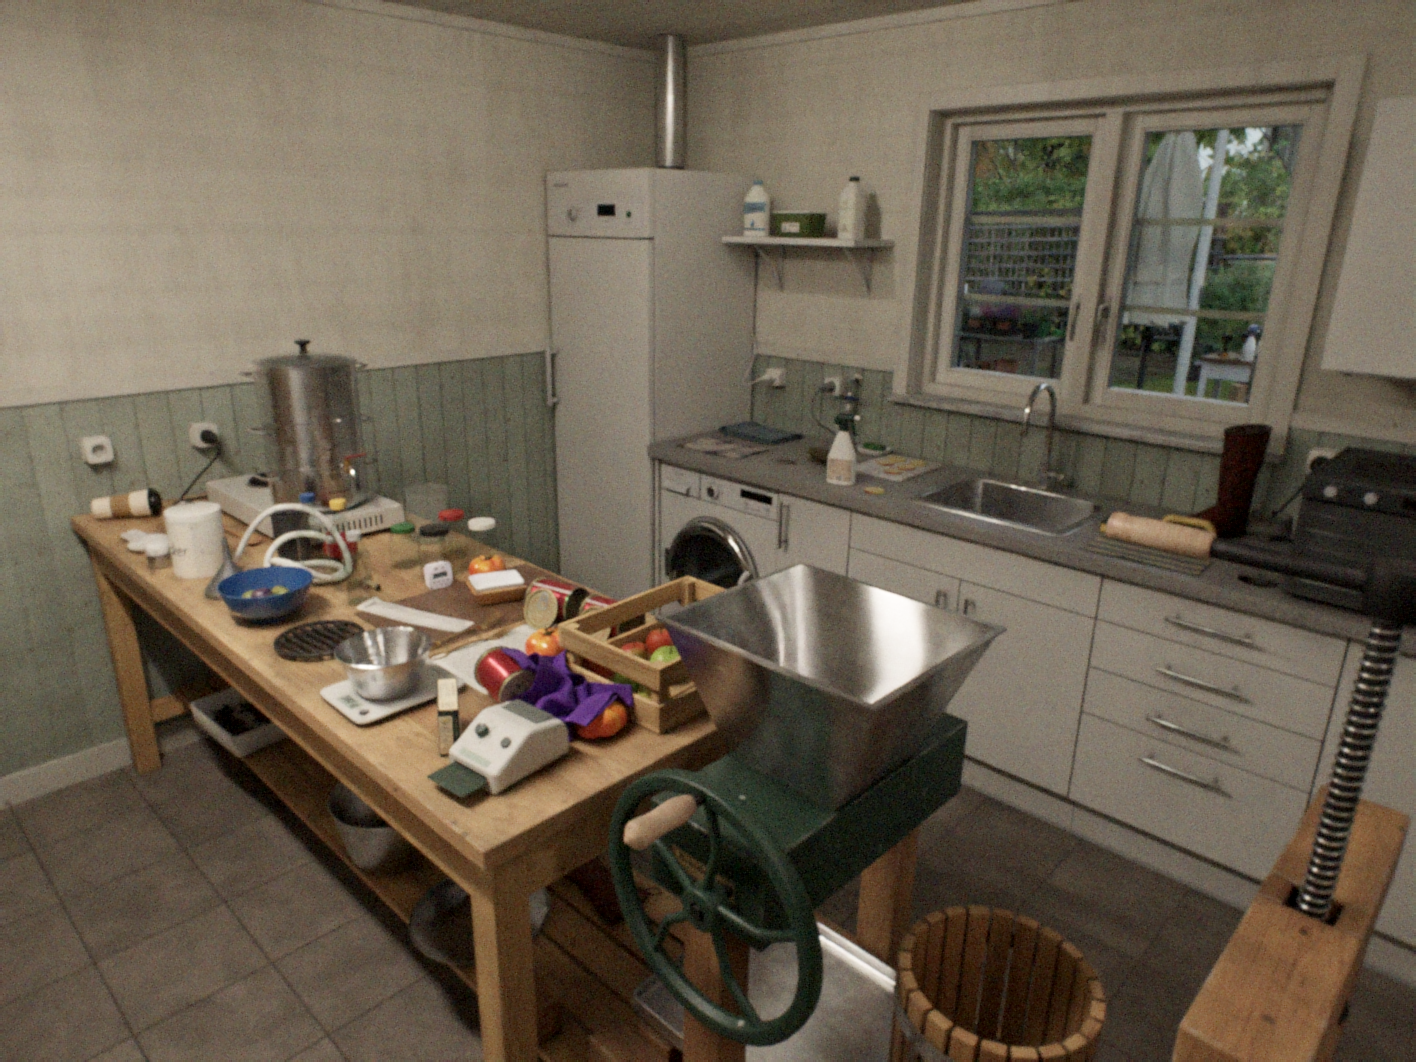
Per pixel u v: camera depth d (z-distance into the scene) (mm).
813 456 3371
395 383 3436
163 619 2387
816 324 3672
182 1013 2107
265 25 2861
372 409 3396
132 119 2670
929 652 1335
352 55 3065
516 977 1477
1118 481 2980
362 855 2182
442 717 1541
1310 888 907
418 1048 2028
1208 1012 789
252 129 2900
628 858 1245
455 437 3670
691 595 1999
